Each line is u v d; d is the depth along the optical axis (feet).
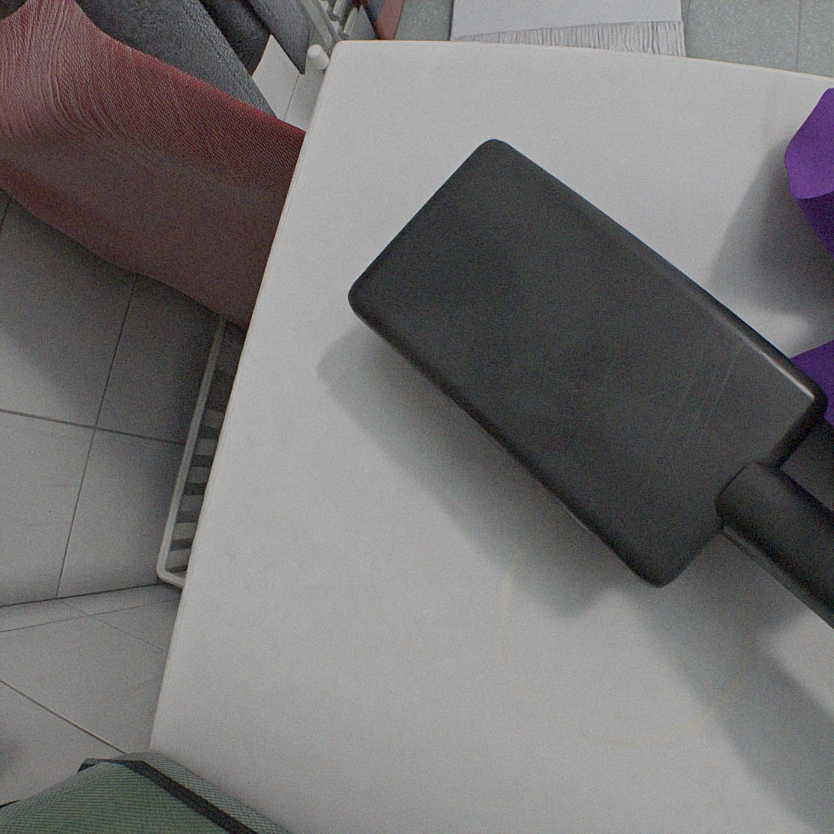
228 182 0.908
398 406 0.551
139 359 2.512
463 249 0.445
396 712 0.518
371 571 0.540
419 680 0.516
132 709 1.641
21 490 2.067
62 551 2.312
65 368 2.149
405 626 0.525
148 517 2.788
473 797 0.491
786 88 0.484
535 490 0.508
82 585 2.454
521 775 0.482
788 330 0.465
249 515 0.580
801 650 0.435
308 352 0.583
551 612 0.493
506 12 3.384
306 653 0.548
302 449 0.572
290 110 3.102
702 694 0.452
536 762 0.481
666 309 0.400
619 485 0.395
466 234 0.446
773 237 0.476
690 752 0.448
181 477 2.753
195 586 0.588
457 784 0.496
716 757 0.442
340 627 0.542
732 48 3.094
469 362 0.434
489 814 0.485
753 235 0.481
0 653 1.706
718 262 0.487
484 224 0.443
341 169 0.598
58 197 1.530
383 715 0.521
